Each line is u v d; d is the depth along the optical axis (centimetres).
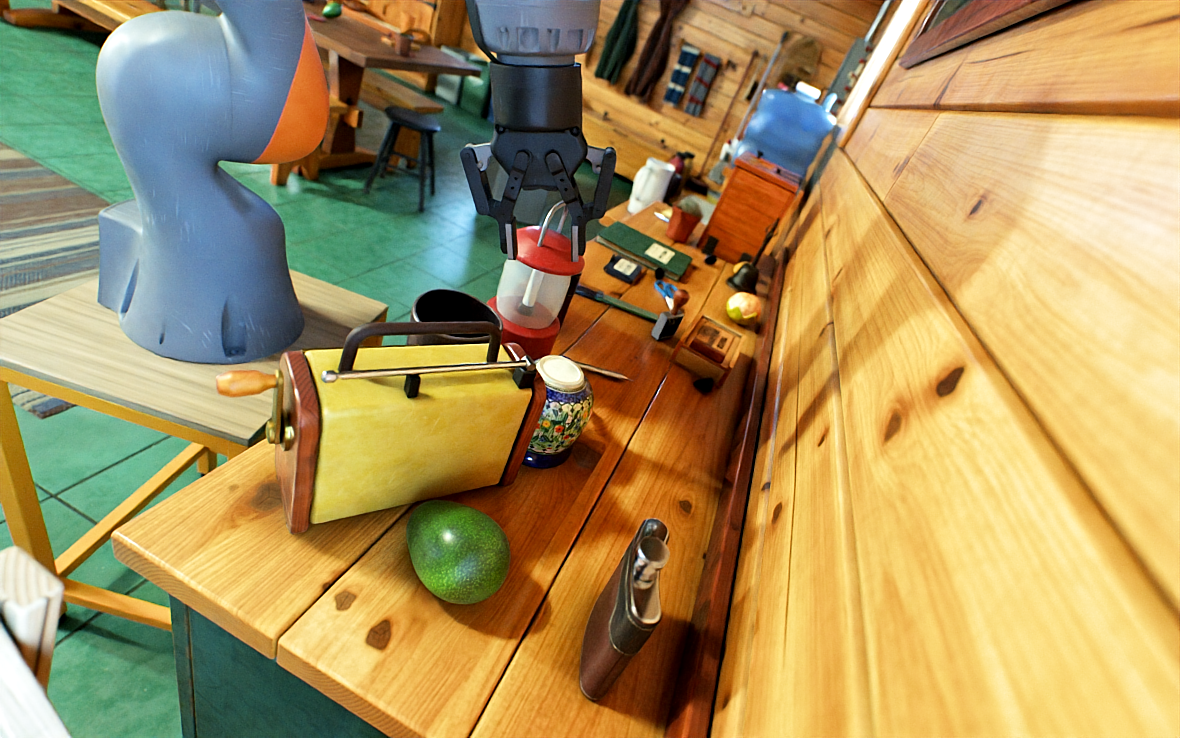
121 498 124.1
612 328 92.9
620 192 505.4
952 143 55.4
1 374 70.0
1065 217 28.5
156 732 94.8
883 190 76.4
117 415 72.0
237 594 38.8
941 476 27.3
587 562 52.1
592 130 512.6
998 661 18.5
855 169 118.1
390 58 249.4
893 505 30.4
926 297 41.1
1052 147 33.9
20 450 80.1
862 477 36.0
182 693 51.5
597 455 65.1
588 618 47.4
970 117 54.0
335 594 41.2
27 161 211.9
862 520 33.0
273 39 63.9
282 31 64.0
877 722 22.7
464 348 49.5
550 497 57.0
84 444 131.0
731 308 113.2
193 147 66.4
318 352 42.1
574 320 90.2
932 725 19.8
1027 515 20.5
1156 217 22.0
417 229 289.6
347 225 265.2
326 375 36.7
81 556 100.9
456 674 39.8
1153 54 28.2
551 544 52.2
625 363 85.0
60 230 187.3
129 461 131.7
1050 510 19.6
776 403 73.4
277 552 42.2
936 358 34.4
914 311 42.0
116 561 113.6
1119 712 14.1
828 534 36.6
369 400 40.0
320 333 94.2
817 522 39.4
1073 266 25.7
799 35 461.5
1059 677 16.2
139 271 76.3
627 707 42.4
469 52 552.3
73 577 108.6
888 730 21.9
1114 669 14.8
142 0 314.5
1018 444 23.0
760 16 464.9
